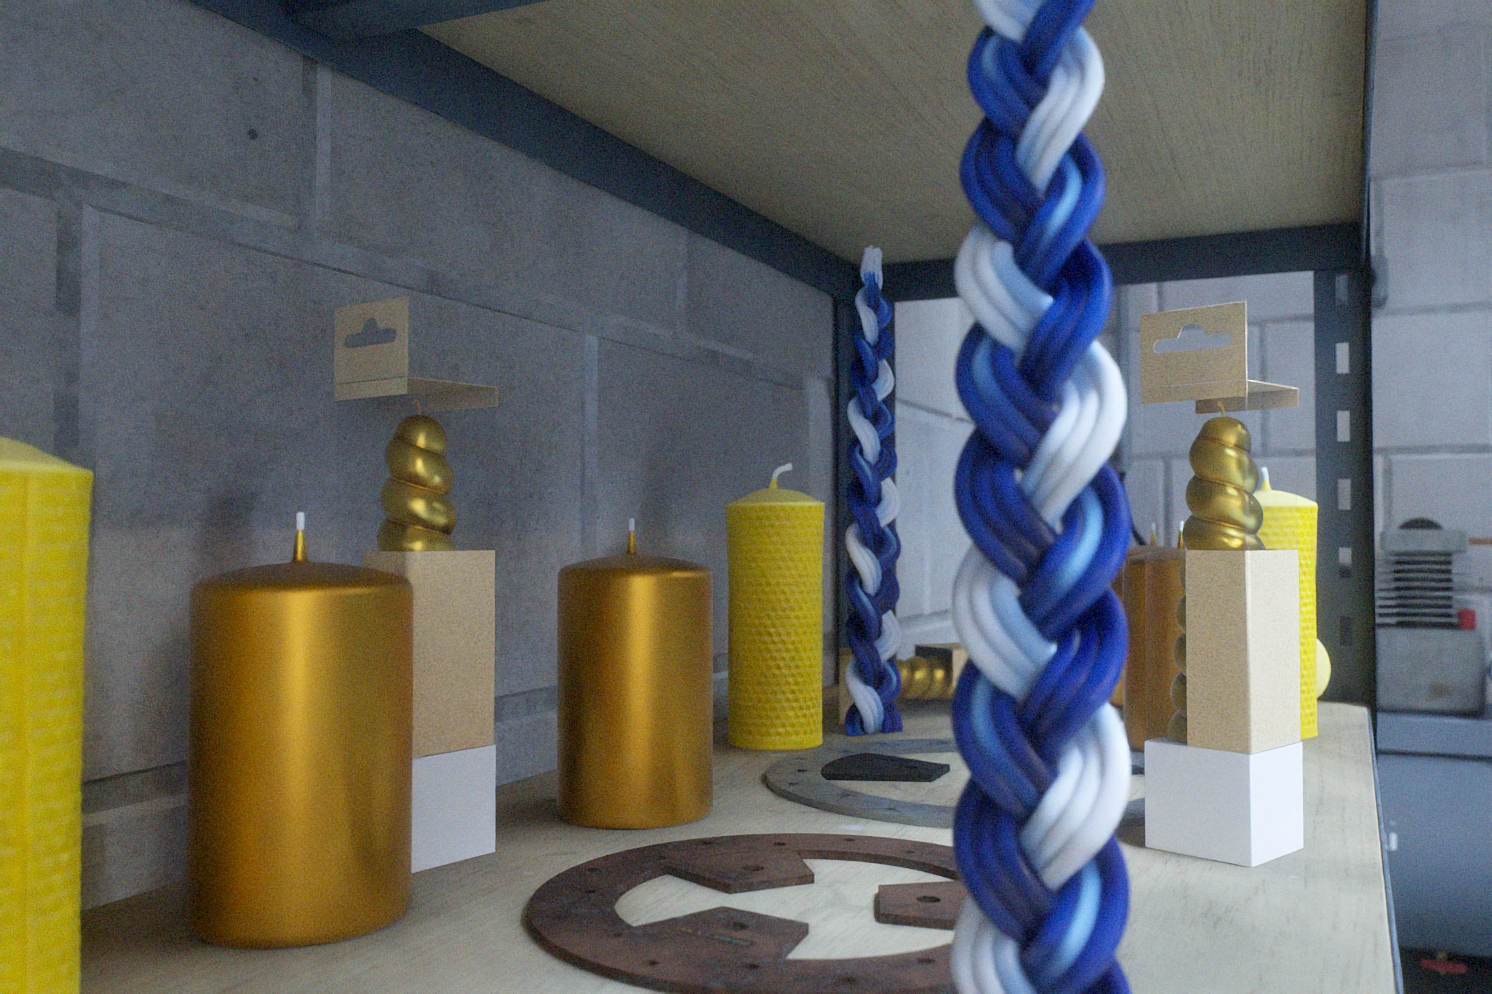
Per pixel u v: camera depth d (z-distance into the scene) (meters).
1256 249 0.981
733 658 0.754
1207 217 0.939
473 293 0.650
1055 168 0.300
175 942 0.393
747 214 0.911
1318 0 0.555
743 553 0.747
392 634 0.409
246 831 0.386
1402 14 1.987
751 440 0.937
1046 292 0.303
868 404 0.795
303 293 0.537
